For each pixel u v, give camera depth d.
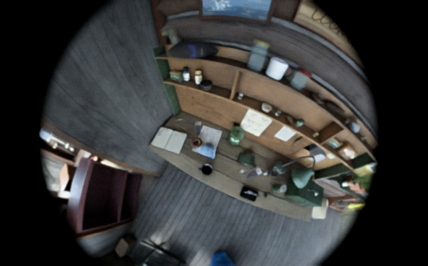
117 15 0.171
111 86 0.385
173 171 1.483
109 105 0.424
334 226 0.683
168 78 0.686
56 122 0.150
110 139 0.506
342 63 0.147
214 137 0.933
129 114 0.597
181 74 0.611
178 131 0.960
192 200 1.271
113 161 0.571
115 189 0.896
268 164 0.798
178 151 0.839
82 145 0.315
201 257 0.808
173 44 0.378
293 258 0.613
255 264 0.693
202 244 0.929
